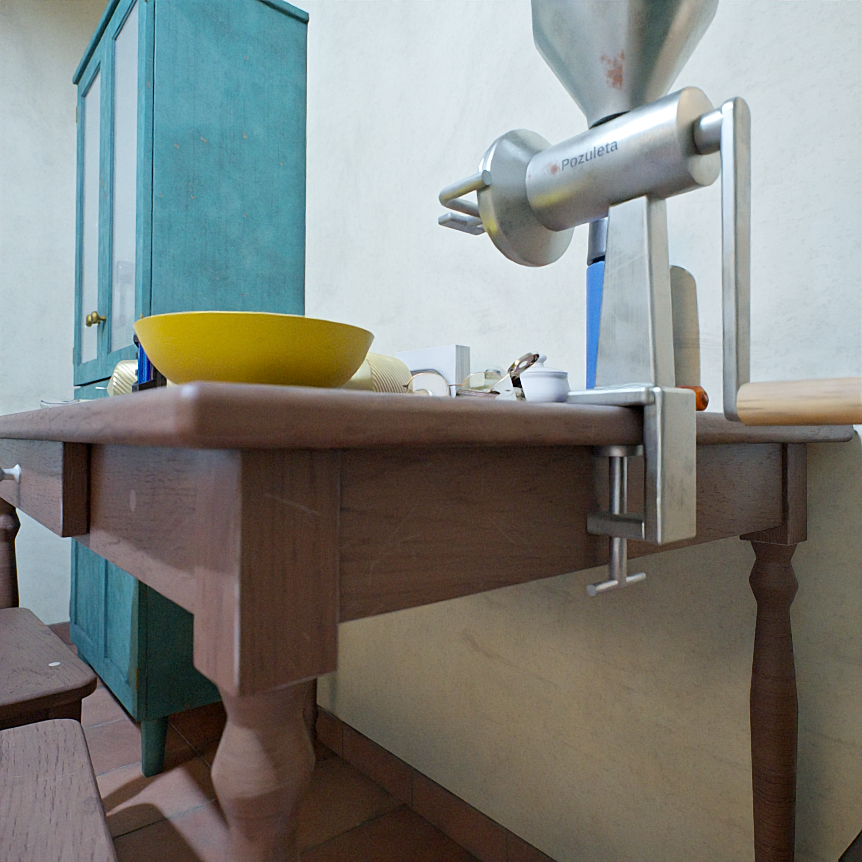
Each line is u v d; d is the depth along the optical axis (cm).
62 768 52.4
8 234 206.1
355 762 136.7
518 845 100.6
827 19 68.9
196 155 140.5
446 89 117.7
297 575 27.5
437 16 120.0
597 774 90.2
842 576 67.1
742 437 48.7
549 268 98.2
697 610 79.3
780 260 72.3
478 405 30.1
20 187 208.3
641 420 39.2
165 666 135.3
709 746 77.9
